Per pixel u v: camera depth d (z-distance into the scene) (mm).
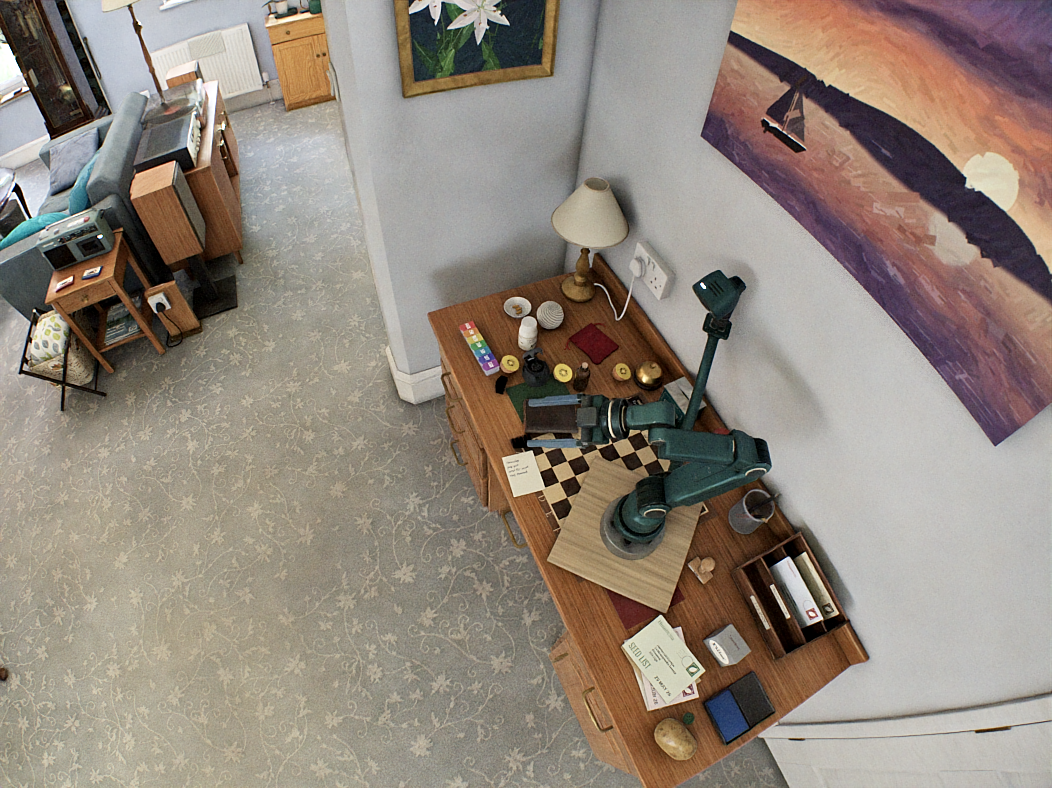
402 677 1606
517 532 1931
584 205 1311
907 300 676
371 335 2453
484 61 1181
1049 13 323
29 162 3664
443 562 1852
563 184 1628
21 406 2119
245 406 2196
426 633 1700
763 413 1139
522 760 1463
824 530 1030
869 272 731
